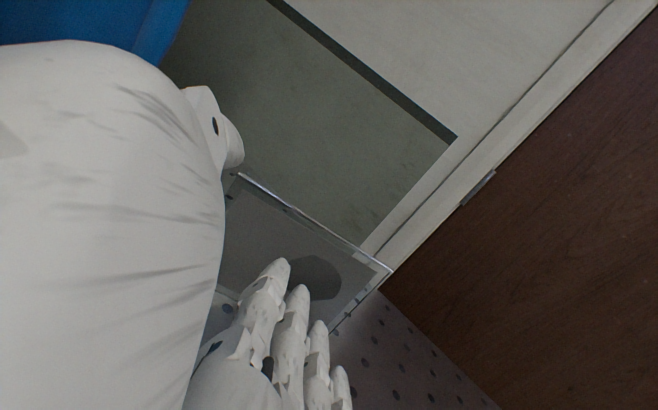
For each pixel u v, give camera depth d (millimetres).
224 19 786
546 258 583
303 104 730
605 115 531
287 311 134
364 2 657
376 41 656
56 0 383
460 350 656
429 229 643
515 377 622
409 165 655
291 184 762
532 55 559
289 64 733
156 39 457
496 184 602
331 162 718
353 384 332
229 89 801
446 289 655
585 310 569
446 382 455
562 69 534
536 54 557
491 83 587
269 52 749
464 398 452
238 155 67
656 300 530
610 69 523
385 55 652
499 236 608
